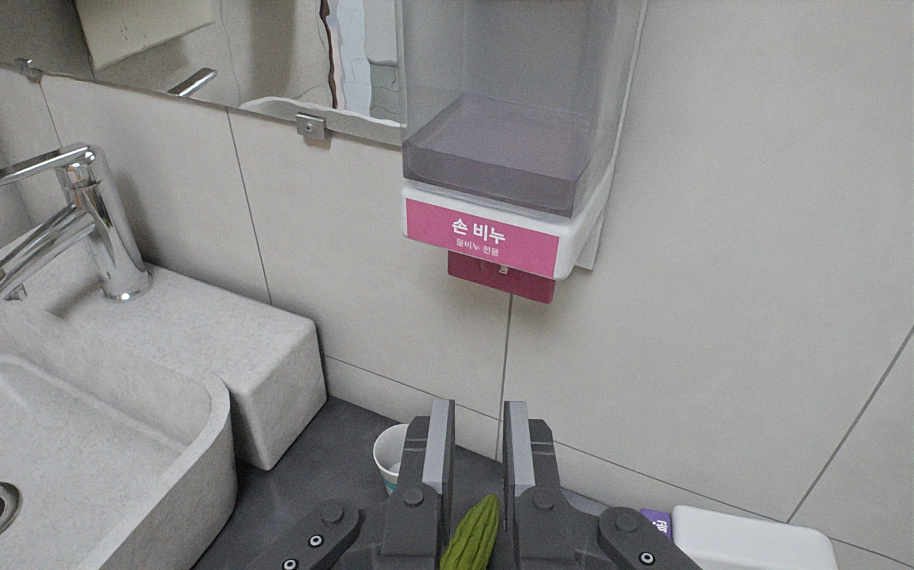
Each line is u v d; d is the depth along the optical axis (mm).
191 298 586
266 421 534
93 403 607
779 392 400
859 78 279
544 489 145
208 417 520
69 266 624
